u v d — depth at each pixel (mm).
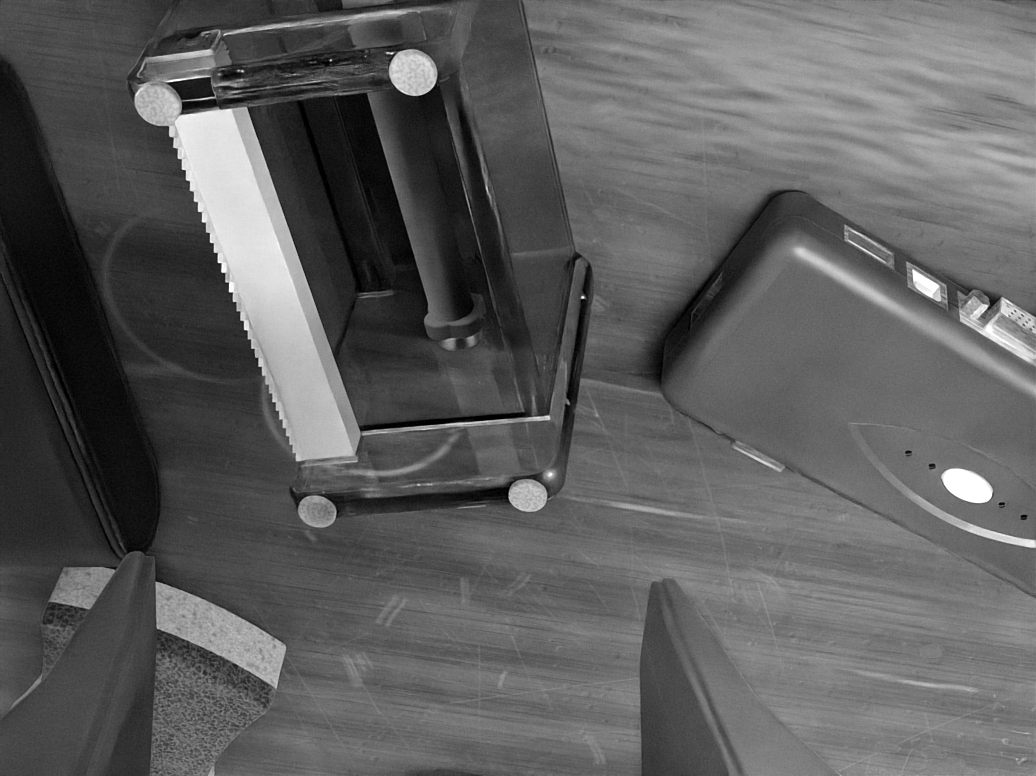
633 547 479
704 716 167
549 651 513
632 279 408
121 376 423
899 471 425
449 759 553
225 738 502
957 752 549
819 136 378
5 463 402
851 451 419
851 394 405
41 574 486
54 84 364
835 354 396
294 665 518
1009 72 365
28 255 367
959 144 379
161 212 391
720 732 165
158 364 427
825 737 544
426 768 557
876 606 497
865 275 381
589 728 541
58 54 358
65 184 385
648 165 384
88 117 371
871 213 393
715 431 427
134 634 162
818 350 395
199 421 442
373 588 492
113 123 372
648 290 411
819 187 388
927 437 417
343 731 542
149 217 392
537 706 533
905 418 411
